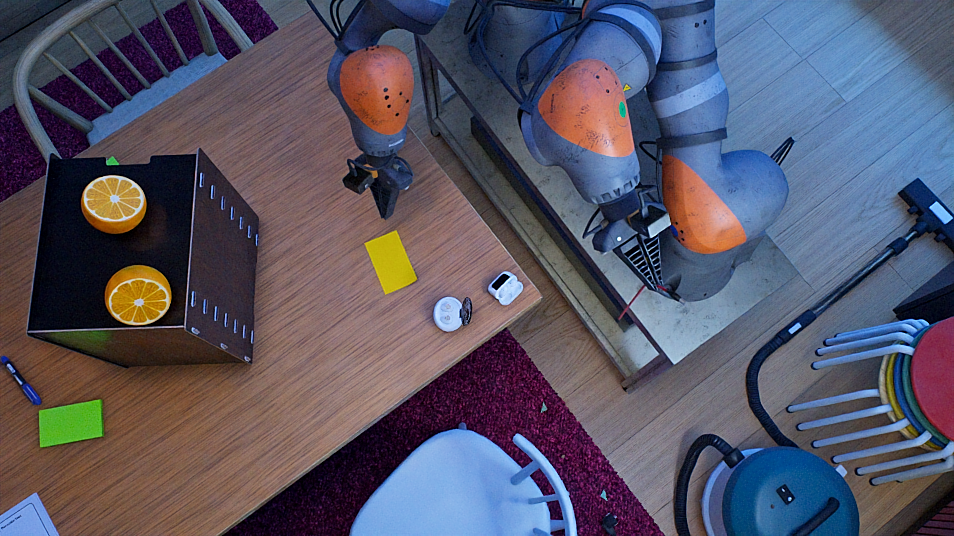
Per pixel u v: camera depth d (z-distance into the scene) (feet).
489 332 5.418
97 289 4.316
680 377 7.769
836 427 7.617
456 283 5.518
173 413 5.289
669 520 7.398
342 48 4.513
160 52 8.783
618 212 3.860
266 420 5.269
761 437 7.599
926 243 8.123
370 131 4.568
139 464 5.199
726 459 6.852
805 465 6.390
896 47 8.758
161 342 4.573
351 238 5.619
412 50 8.821
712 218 4.662
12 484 5.173
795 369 7.778
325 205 5.691
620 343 7.375
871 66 8.696
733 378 7.760
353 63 4.350
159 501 5.132
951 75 8.654
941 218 8.036
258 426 5.259
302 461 5.193
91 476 5.181
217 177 4.783
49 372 5.376
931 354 5.830
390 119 4.511
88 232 4.409
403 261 5.566
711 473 7.511
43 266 4.356
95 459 5.211
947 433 5.671
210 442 5.233
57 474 5.187
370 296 5.499
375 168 4.710
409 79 4.433
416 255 5.578
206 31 6.838
